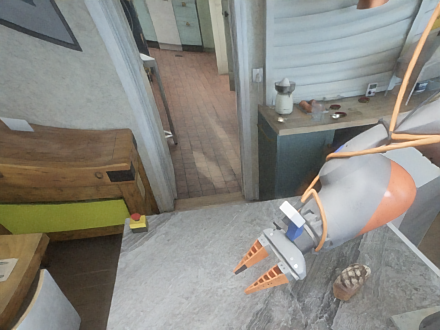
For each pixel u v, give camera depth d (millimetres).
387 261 1180
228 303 1015
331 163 457
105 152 1930
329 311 992
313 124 2029
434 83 2397
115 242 2469
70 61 1991
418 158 1770
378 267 1154
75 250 2387
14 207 1875
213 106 5300
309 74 2279
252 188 2895
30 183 1787
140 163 2337
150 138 2320
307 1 2059
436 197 1822
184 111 5059
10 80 2030
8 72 2012
